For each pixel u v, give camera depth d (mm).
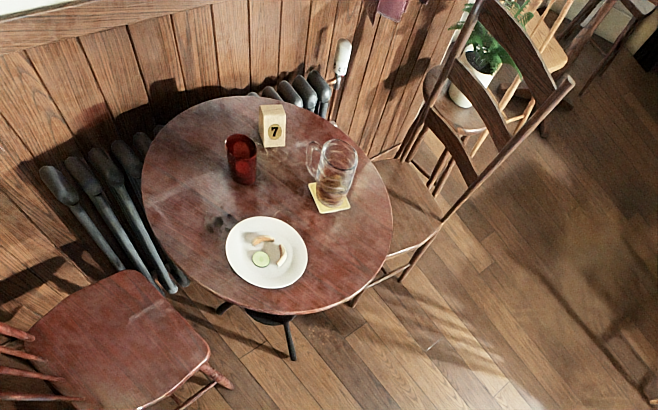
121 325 939
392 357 1655
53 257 985
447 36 1316
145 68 747
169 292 1311
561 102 2349
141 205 983
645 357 2123
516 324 1902
